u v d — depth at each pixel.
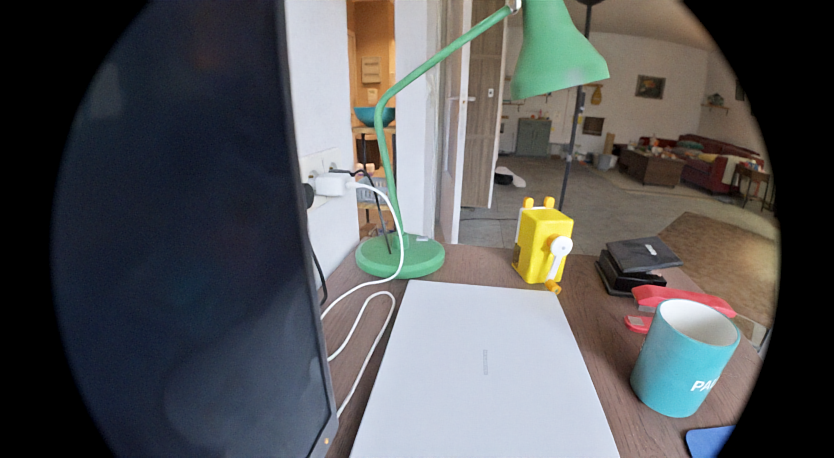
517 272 0.556
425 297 0.448
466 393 0.298
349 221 0.665
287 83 0.090
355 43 4.777
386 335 0.402
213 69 0.064
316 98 0.481
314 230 0.518
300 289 0.113
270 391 0.100
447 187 2.366
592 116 6.348
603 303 0.467
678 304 0.305
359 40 4.748
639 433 0.268
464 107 1.792
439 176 2.791
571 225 0.484
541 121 6.284
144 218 0.054
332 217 0.582
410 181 1.613
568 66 0.371
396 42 1.354
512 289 0.469
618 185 4.480
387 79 4.927
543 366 0.329
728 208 3.642
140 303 0.055
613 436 0.268
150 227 0.056
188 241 0.065
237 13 0.067
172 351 0.062
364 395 0.318
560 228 0.484
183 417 0.066
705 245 1.412
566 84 0.378
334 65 0.526
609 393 0.314
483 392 0.299
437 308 0.424
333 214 0.585
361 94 5.096
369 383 0.332
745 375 0.312
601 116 6.310
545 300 0.443
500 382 0.310
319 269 0.465
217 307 0.075
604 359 0.360
